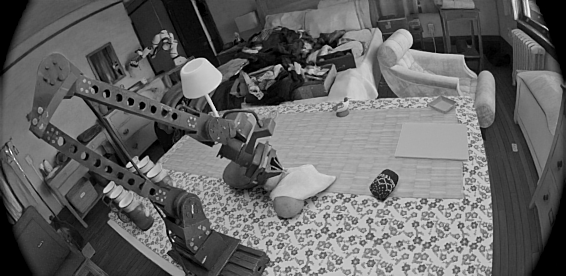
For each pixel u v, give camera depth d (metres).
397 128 0.812
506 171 1.199
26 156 2.024
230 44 3.965
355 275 0.465
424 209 0.528
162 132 2.099
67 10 2.311
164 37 3.097
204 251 0.532
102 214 2.504
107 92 0.406
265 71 2.035
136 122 3.235
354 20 2.620
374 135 0.828
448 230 0.452
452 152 0.613
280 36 2.816
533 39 1.286
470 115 0.713
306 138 0.956
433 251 0.431
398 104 0.930
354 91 1.427
